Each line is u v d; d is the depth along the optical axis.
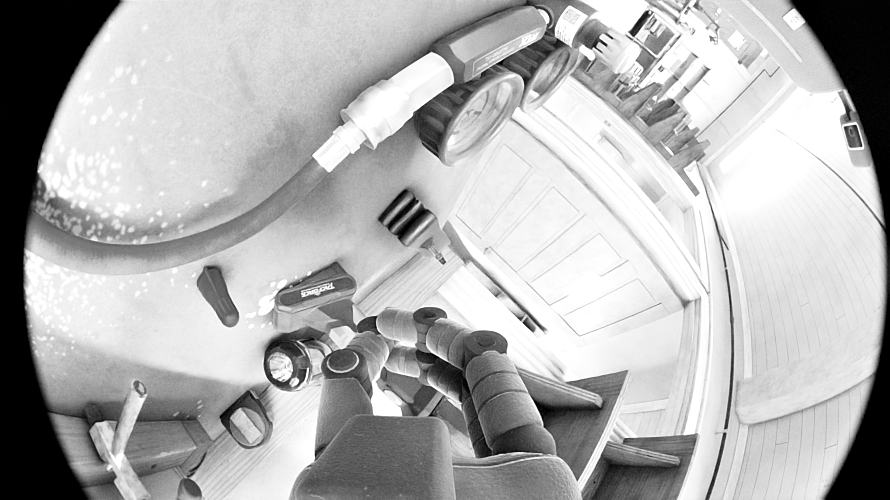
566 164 1.285
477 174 1.645
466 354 0.136
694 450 0.348
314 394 0.393
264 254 0.164
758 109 2.205
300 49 0.074
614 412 0.379
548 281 1.832
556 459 0.074
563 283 1.751
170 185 0.065
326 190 0.176
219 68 0.051
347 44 0.090
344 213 0.222
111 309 0.053
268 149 0.106
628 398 2.168
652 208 1.244
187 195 0.078
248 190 0.113
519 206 1.601
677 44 2.435
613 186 1.177
